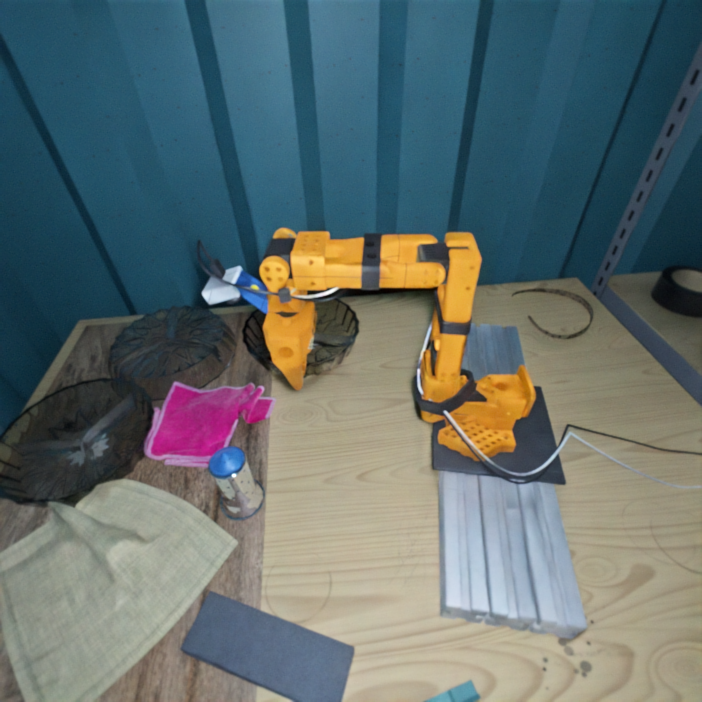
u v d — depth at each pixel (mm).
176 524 472
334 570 433
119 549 436
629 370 636
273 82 612
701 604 400
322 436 561
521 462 470
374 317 755
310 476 516
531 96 695
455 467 468
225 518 478
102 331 746
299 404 605
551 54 652
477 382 487
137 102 637
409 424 572
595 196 833
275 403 607
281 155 682
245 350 696
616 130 740
